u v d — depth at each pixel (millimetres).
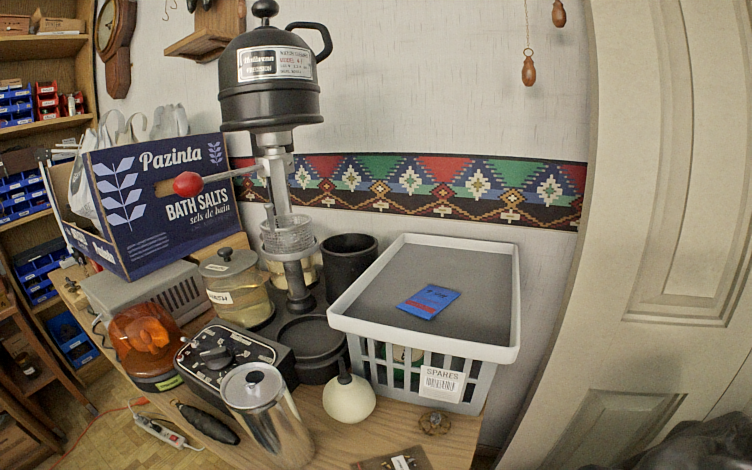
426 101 439
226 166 612
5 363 586
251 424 195
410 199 518
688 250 225
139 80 709
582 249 276
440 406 325
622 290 264
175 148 486
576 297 288
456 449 269
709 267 215
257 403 197
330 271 467
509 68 370
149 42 632
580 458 321
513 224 462
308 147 558
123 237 411
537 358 540
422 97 439
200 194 559
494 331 272
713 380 218
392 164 505
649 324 255
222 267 398
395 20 399
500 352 228
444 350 250
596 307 280
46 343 781
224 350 325
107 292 392
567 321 297
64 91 857
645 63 202
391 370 325
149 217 457
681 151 215
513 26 340
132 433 729
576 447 323
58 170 572
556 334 314
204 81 600
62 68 804
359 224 582
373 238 503
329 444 282
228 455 252
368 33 424
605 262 267
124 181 401
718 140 186
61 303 978
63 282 614
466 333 273
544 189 420
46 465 437
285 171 386
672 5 168
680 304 245
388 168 511
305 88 253
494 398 632
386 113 472
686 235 224
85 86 841
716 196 200
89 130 499
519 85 375
